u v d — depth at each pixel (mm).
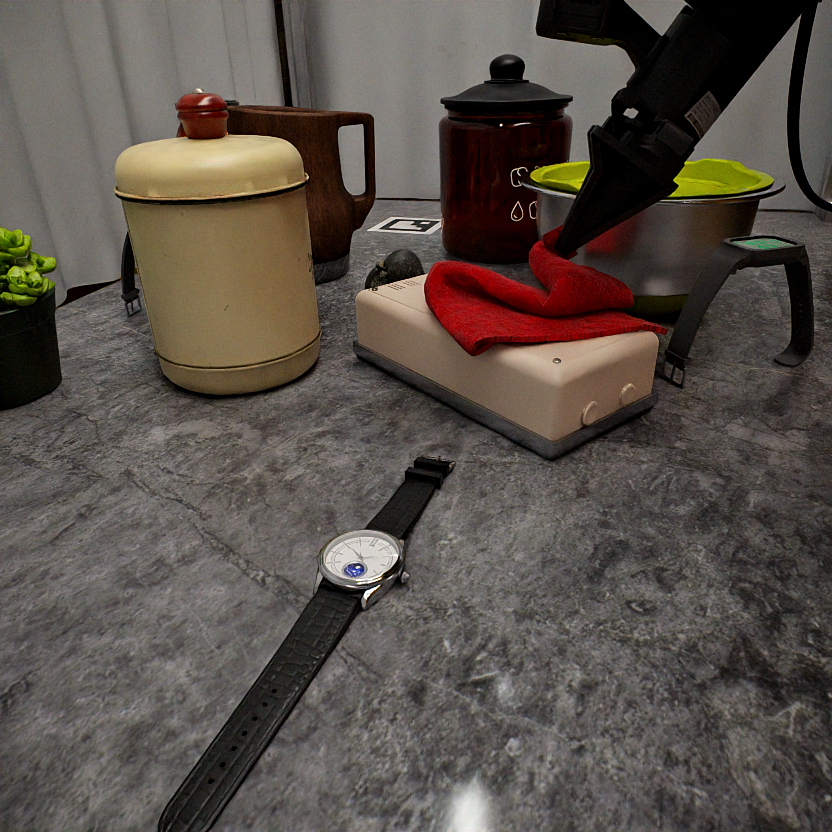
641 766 229
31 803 222
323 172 686
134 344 587
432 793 222
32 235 647
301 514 361
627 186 421
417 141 1124
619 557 324
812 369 508
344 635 284
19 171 627
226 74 926
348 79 1102
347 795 222
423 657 273
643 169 390
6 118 609
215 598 306
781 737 237
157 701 257
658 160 388
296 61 1076
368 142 715
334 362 542
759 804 216
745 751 233
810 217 966
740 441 417
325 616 287
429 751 236
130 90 778
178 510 367
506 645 277
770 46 375
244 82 1000
